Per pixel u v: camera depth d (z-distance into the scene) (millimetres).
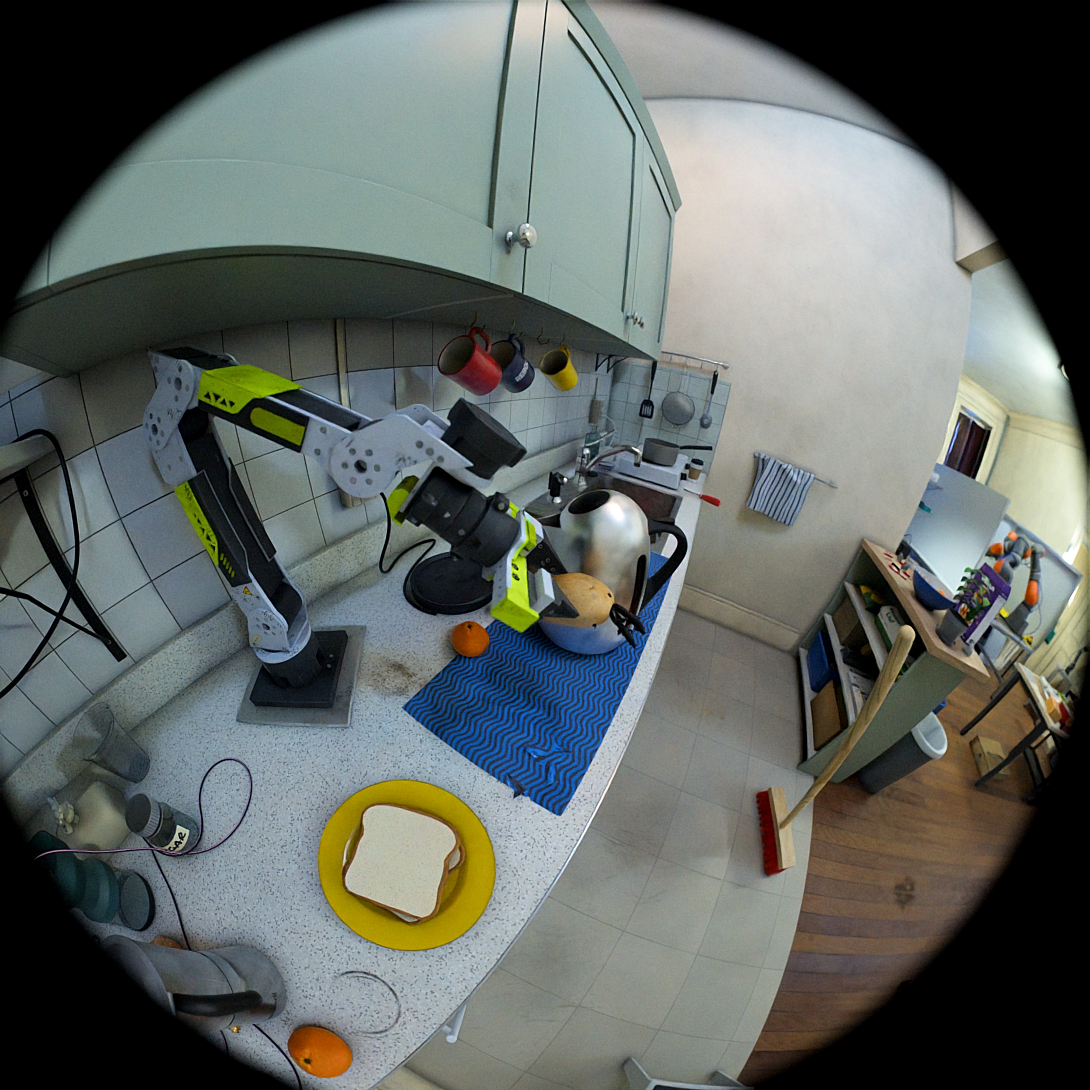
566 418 1265
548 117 170
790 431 1168
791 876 593
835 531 1209
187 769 233
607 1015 315
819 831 709
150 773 198
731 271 938
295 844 216
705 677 1504
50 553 115
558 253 355
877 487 973
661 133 602
